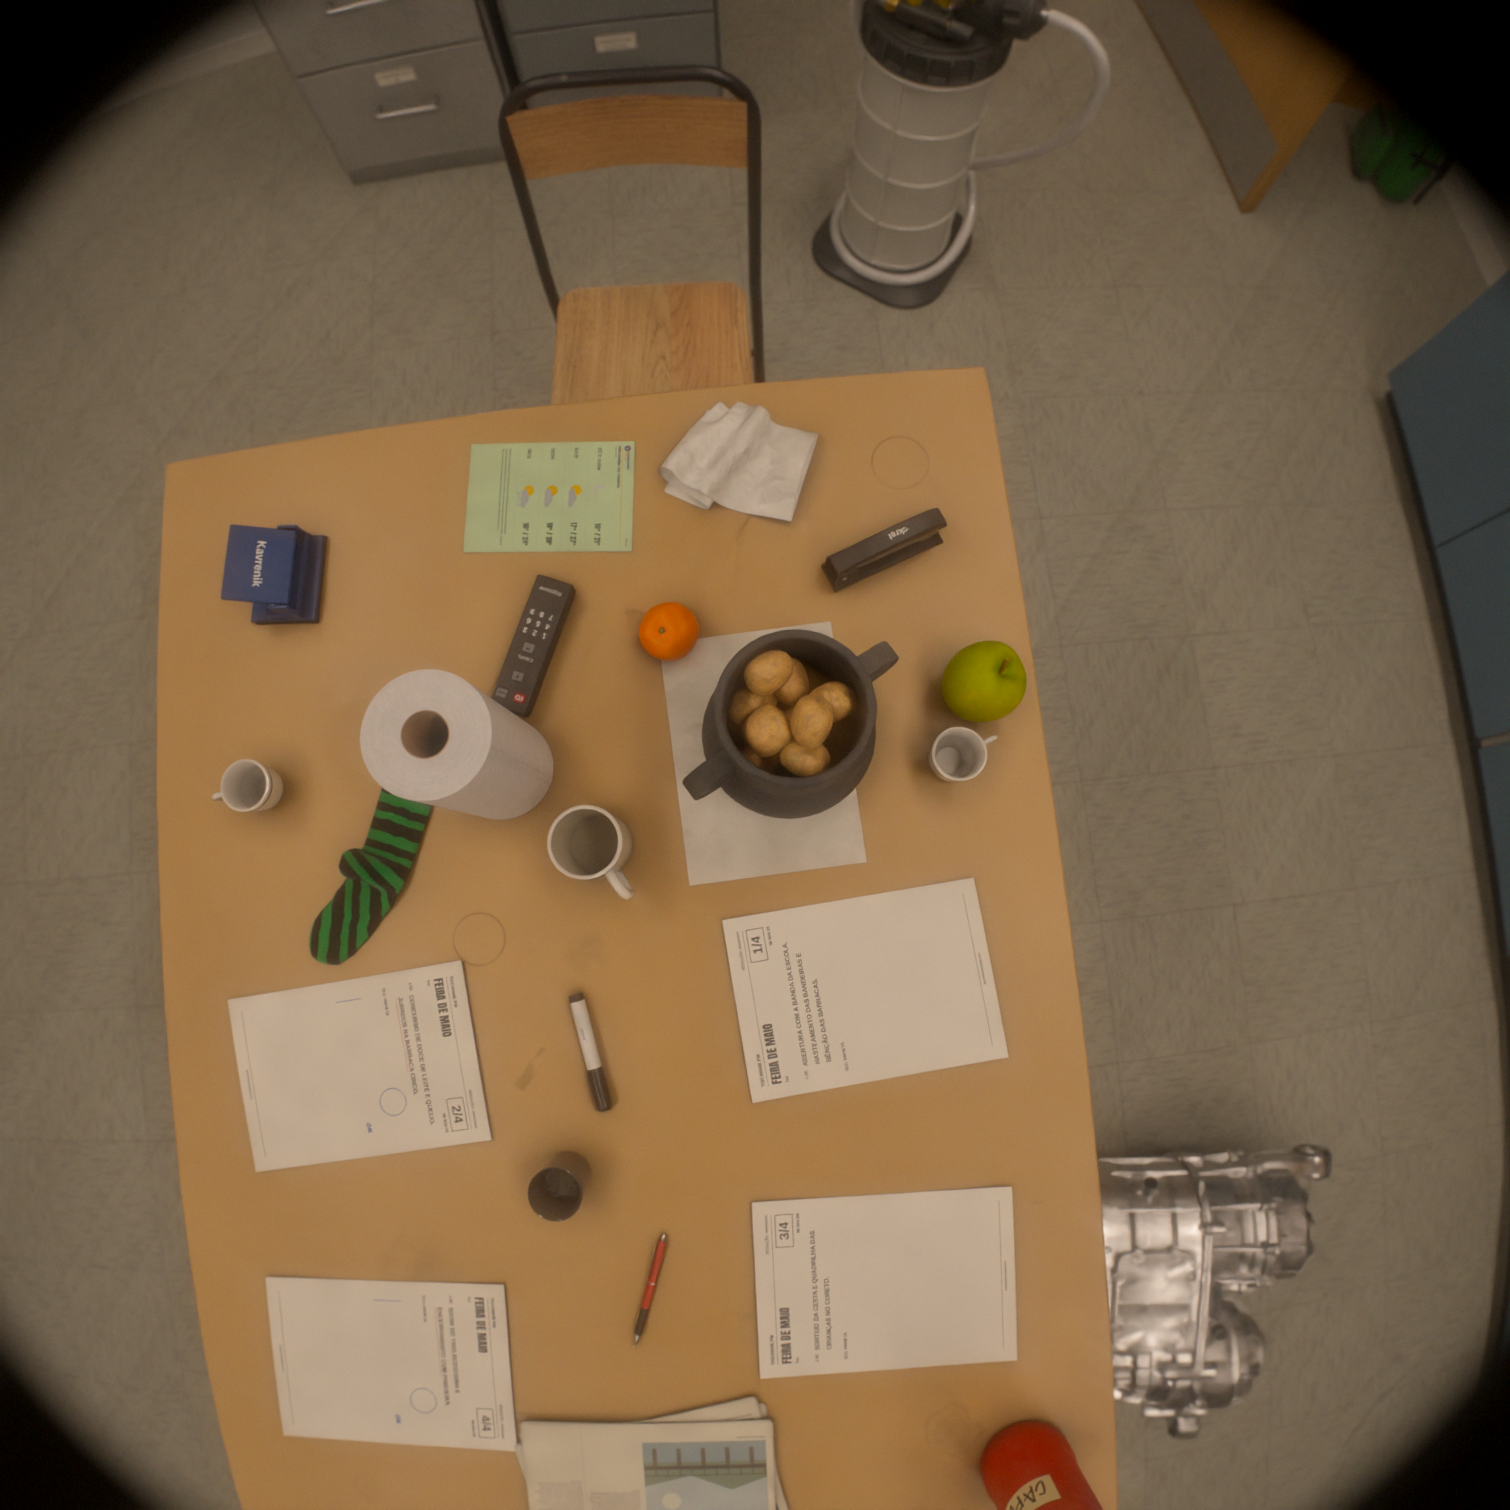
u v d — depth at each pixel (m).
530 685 0.957
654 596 0.995
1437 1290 1.589
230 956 0.947
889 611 0.991
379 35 1.490
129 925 1.704
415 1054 0.932
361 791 0.969
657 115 1.079
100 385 1.860
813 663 0.867
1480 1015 1.662
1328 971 1.678
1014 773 0.967
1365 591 1.777
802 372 1.842
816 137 1.922
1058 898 0.950
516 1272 0.904
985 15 1.207
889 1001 0.937
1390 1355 1.574
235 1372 0.887
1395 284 1.877
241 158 1.939
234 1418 0.879
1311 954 1.683
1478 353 1.457
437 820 0.964
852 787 0.896
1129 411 1.828
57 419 1.852
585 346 1.363
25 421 1.853
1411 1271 1.597
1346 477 1.810
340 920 0.943
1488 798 1.618
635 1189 0.914
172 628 0.995
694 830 0.961
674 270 1.876
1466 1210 1.610
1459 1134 1.632
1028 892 0.951
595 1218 0.911
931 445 1.016
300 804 0.968
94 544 1.809
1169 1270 1.364
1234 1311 1.428
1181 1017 1.671
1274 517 1.798
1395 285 1.876
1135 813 1.721
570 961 0.945
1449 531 1.640
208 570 1.003
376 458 1.019
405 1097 0.926
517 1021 0.937
